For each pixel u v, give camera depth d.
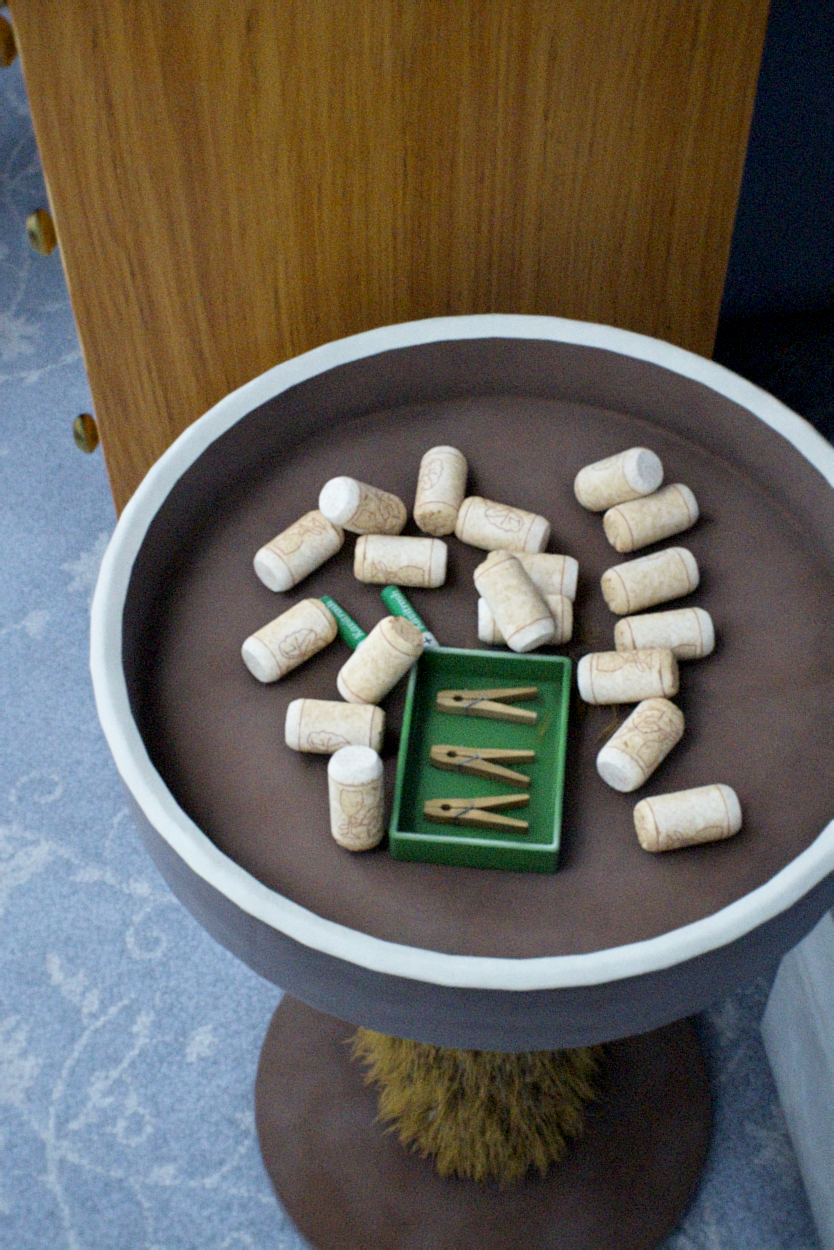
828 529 0.942
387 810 0.871
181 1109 1.340
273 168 1.057
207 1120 1.335
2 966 1.407
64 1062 1.362
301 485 0.988
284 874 0.851
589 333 0.982
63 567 1.631
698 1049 1.341
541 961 0.772
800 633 0.928
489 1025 0.798
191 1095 1.346
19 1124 1.335
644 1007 0.802
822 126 1.624
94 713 1.541
